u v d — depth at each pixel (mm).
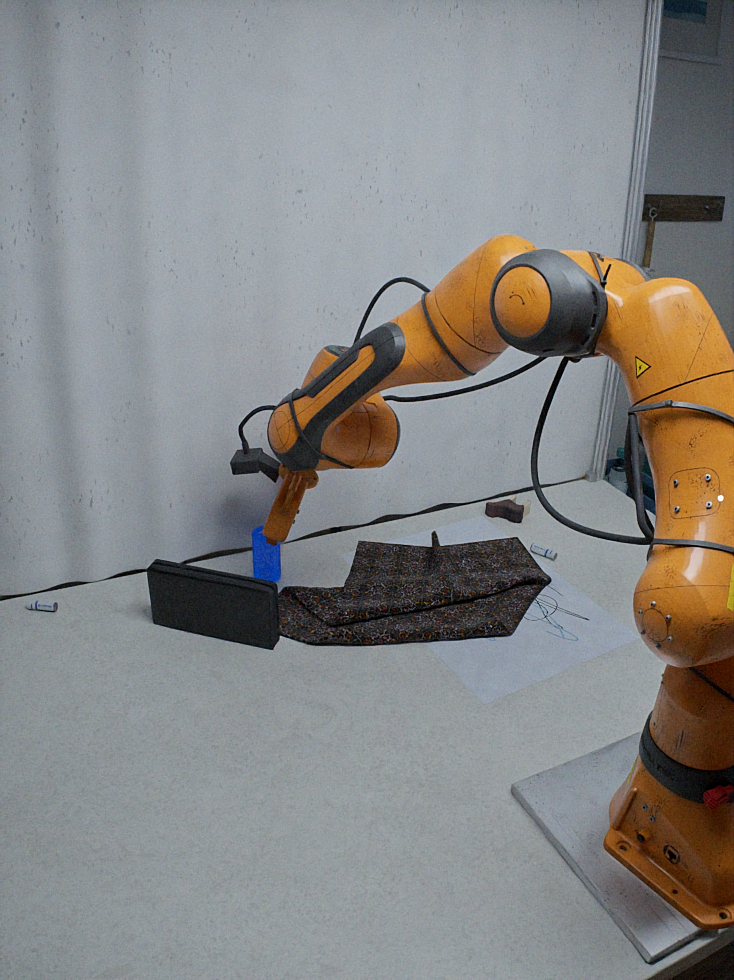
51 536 1279
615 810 891
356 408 1098
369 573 1372
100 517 1293
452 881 847
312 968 749
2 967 721
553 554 1421
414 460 1513
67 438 1219
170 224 1152
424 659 1187
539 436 872
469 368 964
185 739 1028
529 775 988
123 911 794
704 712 766
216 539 1417
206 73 1086
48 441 1216
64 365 1170
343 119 1195
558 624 1264
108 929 773
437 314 933
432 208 1316
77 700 1080
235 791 955
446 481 1580
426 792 963
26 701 1070
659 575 700
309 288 1285
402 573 1375
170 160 1113
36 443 1206
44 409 1193
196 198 1156
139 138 1080
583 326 767
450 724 1068
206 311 1238
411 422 1478
